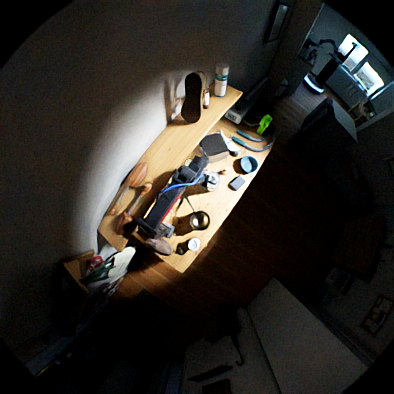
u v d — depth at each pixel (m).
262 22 0.231
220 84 0.447
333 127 0.864
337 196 1.538
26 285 0.159
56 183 0.235
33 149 0.127
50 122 0.135
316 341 0.389
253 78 0.935
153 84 0.309
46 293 0.278
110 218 0.536
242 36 0.317
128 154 0.461
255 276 1.572
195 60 0.333
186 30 0.181
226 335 1.208
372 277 0.590
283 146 1.626
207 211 0.905
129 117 0.341
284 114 1.644
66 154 0.225
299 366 0.293
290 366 0.351
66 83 0.107
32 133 0.106
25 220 0.161
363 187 1.039
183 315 1.587
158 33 0.150
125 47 0.139
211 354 1.041
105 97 0.220
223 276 1.596
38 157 0.149
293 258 1.551
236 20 0.193
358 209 1.325
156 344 1.577
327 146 1.167
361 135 0.720
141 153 0.530
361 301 0.579
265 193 1.615
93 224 0.496
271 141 0.881
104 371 0.875
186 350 1.414
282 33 0.413
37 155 0.144
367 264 0.697
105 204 0.510
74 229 0.388
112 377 0.819
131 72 0.217
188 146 0.532
